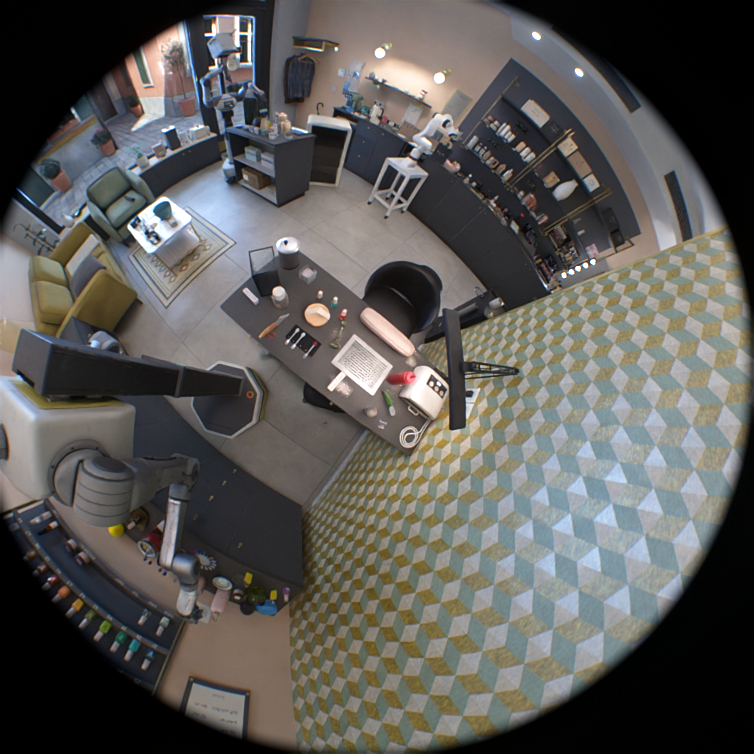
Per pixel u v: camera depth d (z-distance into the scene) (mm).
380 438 1251
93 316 502
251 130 709
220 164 1307
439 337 1620
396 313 1257
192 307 1176
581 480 213
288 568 554
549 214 1209
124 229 680
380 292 1245
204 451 924
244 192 1419
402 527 561
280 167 1055
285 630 328
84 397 128
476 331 1095
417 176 1403
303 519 1204
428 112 960
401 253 1990
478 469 507
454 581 272
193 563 231
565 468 267
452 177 1416
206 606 242
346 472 1278
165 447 643
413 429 865
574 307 463
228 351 1266
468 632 132
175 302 1114
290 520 946
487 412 640
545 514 239
